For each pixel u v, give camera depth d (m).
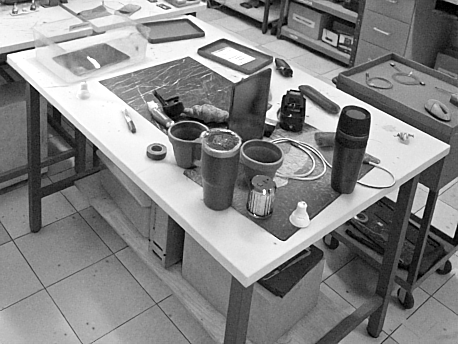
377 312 1.972
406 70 2.311
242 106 1.547
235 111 1.528
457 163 1.972
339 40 4.189
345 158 1.447
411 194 1.806
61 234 2.367
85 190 2.365
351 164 1.449
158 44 2.327
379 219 2.388
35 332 1.927
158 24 2.520
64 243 2.320
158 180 1.487
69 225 2.420
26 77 2.007
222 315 1.833
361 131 1.416
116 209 2.270
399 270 2.162
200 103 1.889
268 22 4.670
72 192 2.624
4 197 2.555
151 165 1.546
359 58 3.961
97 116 1.764
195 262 1.896
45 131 2.660
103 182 2.424
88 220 2.458
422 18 3.703
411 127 1.848
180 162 1.534
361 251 2.209
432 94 2.123
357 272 2.294
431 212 1.950
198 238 1.321
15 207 2.499
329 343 1.758
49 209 2.504
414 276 2.039
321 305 1.901
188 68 2.135
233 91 1.492
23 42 2.294
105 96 1.886
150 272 2.212
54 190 2.363
